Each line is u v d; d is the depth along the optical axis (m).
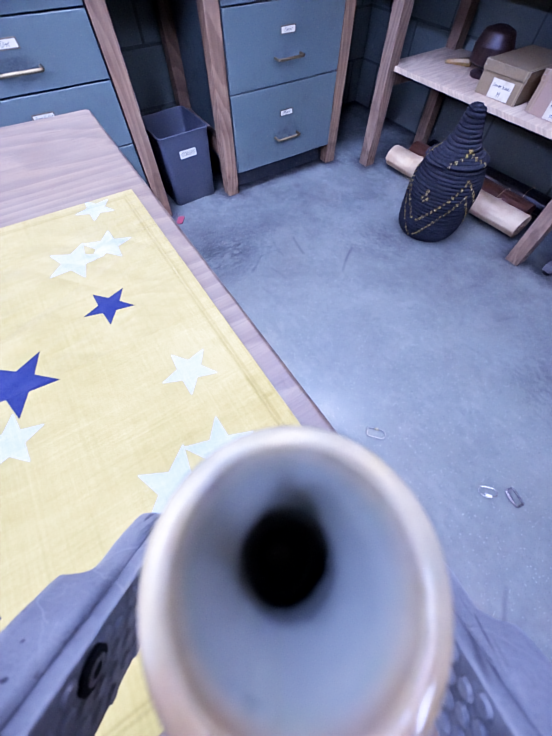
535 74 1.124
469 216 1.533
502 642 0.053
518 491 0.871
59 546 0.139
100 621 0.050
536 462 0.913
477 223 1.504
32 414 0.172
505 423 0.975
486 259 1.371
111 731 0.110
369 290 1.271
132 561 0.065
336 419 0.979
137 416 0.171
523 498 0.861
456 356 1.105
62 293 0.219
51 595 0.054
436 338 1.146
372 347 1.124
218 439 0.165
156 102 1.630
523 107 1.195
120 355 0.192
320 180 1.700
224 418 0.171
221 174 1.728
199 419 0.171
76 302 0.215
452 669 0.054
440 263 1.357
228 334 0.201
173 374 0.185
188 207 1.565
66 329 0.203
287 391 0.182
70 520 0.145
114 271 0.231
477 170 1.179
